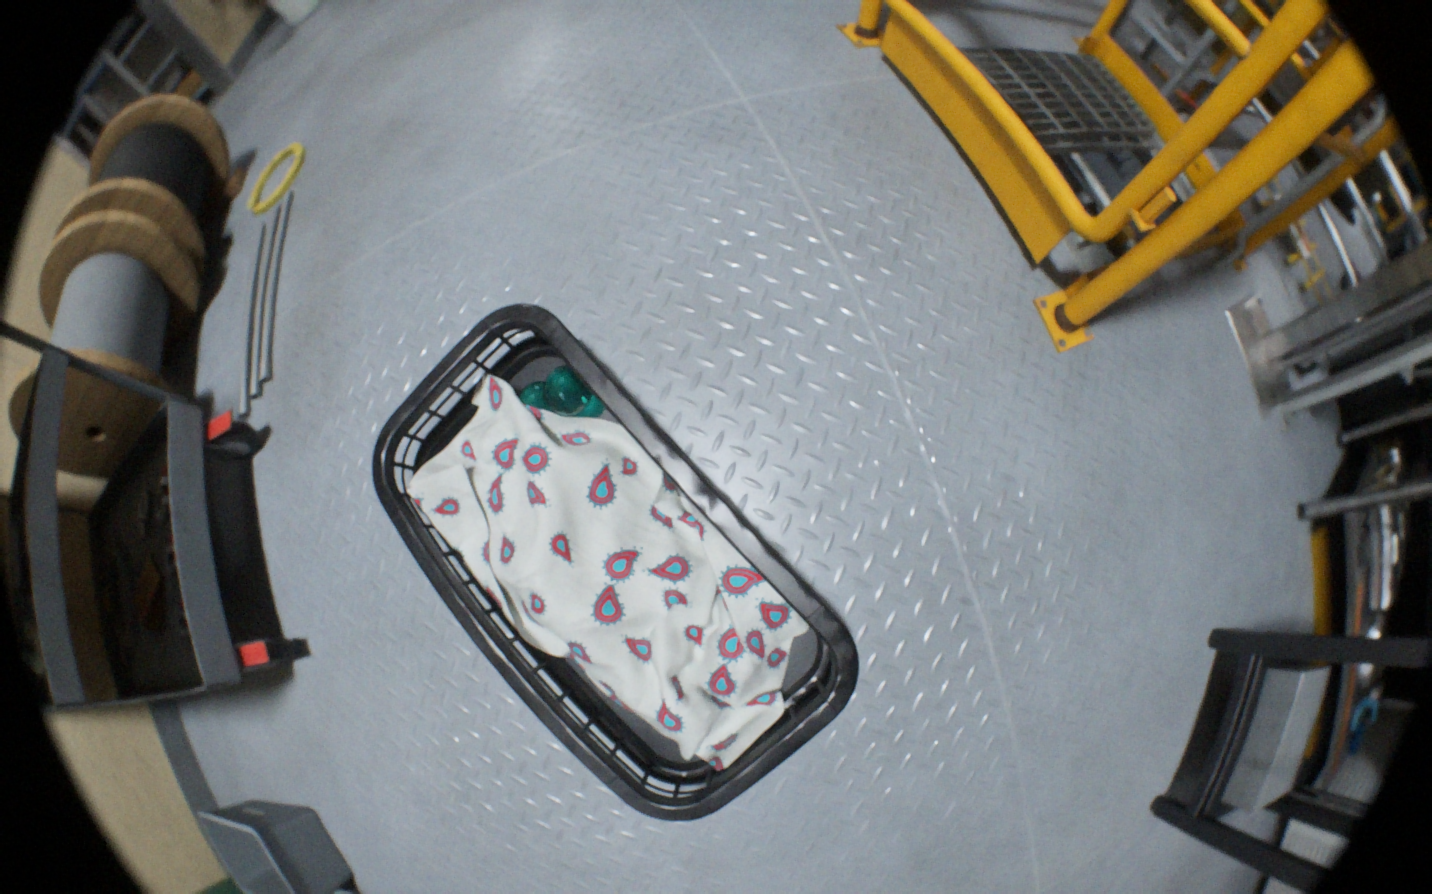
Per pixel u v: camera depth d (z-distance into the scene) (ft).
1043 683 1.877
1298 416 2.069
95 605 1.150
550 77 2.542
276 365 2.234
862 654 1.940
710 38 2.576
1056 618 1.933
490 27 2.727
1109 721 1.808
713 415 2.126
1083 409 2.107
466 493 1.840
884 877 1.710
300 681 1.892
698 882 1.732
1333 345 1.440
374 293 2.284
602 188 2.346
